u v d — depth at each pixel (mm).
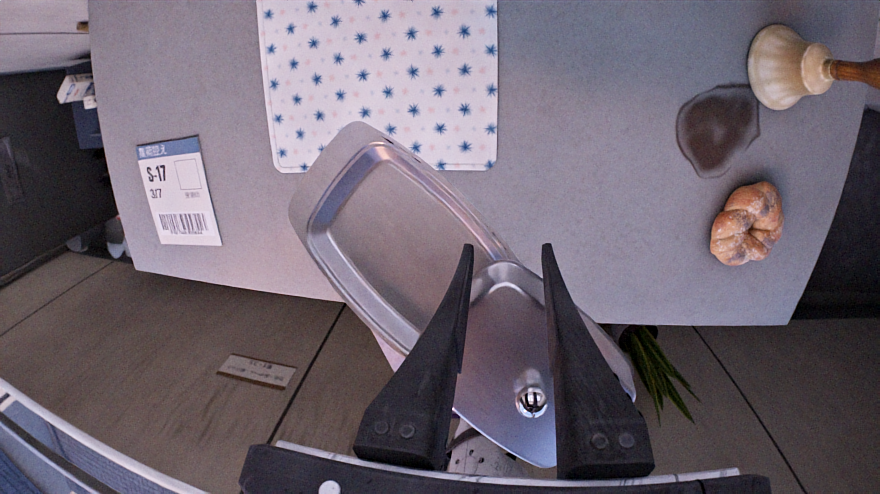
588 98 279
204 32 296
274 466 81
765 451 691
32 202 1050
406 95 299
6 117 873
